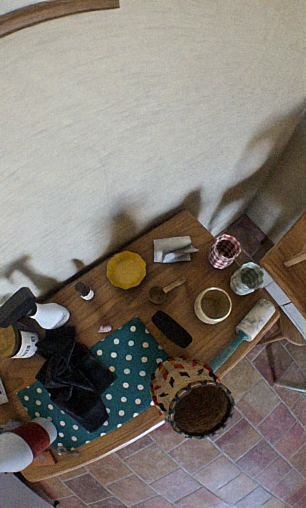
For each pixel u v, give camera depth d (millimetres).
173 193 538
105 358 432
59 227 359
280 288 534
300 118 655
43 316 364
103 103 221
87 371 413
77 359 424
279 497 542
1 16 54
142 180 413
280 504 492
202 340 454
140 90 234
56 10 78
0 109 142
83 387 377
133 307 487
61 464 299
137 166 369
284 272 537
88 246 475
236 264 536
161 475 761
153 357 436
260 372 1047
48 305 394
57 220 342
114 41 150
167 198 540
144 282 513
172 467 790
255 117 463
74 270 515
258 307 445
